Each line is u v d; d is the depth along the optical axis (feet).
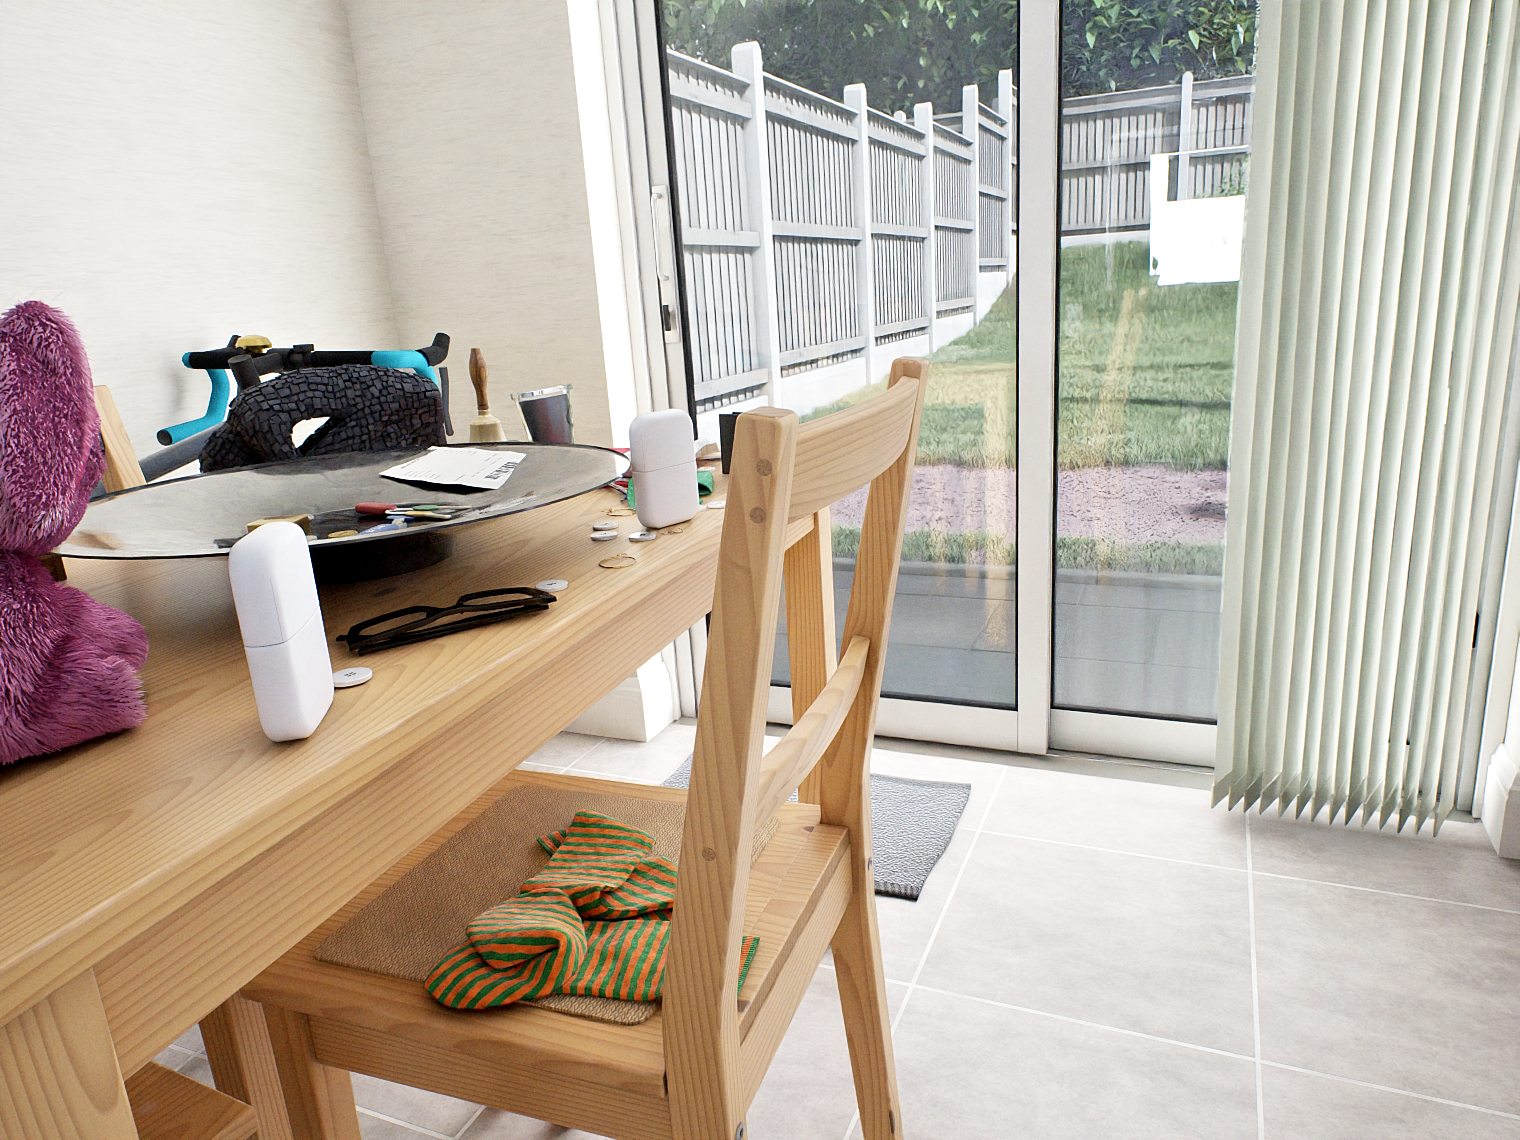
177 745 1.775
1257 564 5.626
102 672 1.785
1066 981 4.652
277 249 6.417
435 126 6.793
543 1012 2.465
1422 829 5.694
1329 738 5.711
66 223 5.248
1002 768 6.694
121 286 5.524
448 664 2.093
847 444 2.051
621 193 6.784
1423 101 4.723
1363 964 4.645
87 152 5.327
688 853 2.050
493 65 6.506
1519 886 5.139
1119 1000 4.511
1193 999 4.489
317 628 1.843
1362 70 4.713
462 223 6.915
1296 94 4.817
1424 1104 3.868
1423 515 5.241
